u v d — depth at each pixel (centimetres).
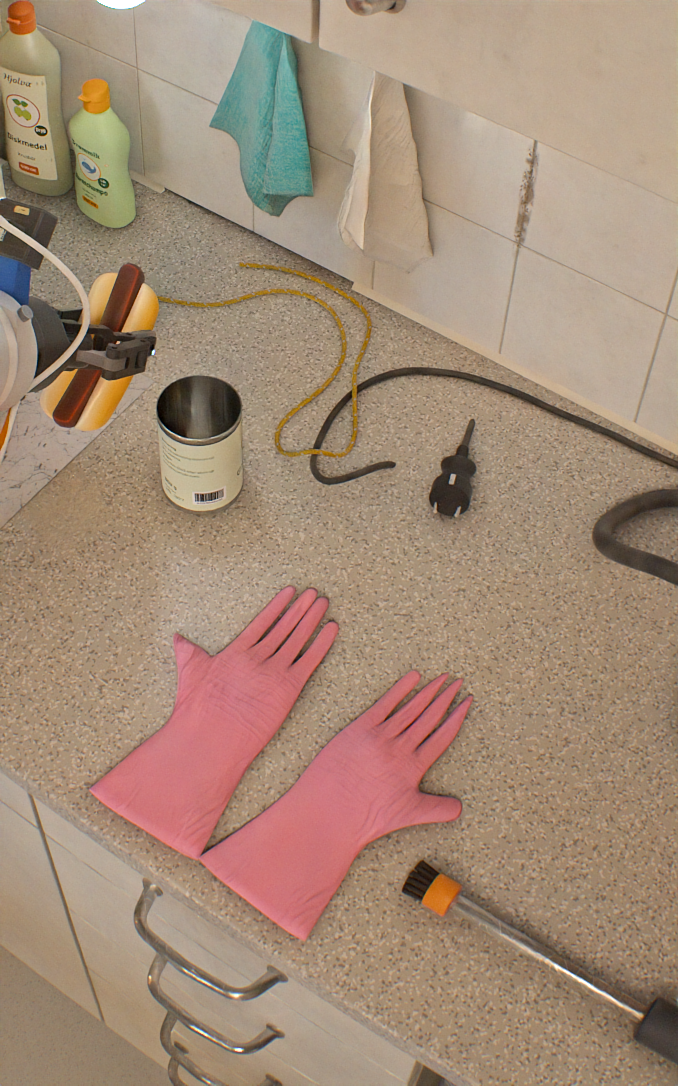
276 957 100.6
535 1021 96.7
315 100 135.0
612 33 68.4
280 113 128.9
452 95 77.3
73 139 148.3
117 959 141.2
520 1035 96.0
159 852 106.1
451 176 130.2
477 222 131.8
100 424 118.3
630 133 71.4
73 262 150.3
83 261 150.4
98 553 125.2
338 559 125.0
